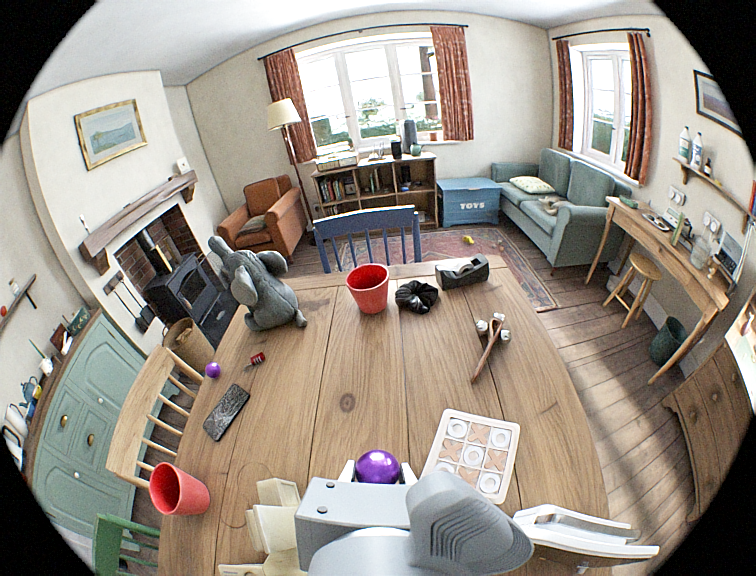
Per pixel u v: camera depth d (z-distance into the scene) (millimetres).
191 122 1796
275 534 165
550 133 1916
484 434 333
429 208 2662
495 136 2069
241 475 317
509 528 56
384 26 1318
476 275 607
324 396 447
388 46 1613
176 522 202
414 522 59
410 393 426
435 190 2160
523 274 1677
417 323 558
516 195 1915
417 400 412
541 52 1264
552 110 1720
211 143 2074
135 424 306
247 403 445
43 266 421
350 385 459
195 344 1315
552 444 280
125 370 864
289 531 191
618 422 672
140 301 1146
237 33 995
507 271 645
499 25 1168
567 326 1233
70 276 657
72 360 485
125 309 1004
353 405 424
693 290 416
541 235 1626
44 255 424
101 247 740
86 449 371
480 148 2185
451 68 1583
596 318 1207
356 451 353
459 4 995
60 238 473
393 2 1043
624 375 841
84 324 631
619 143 1111
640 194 975
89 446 401
